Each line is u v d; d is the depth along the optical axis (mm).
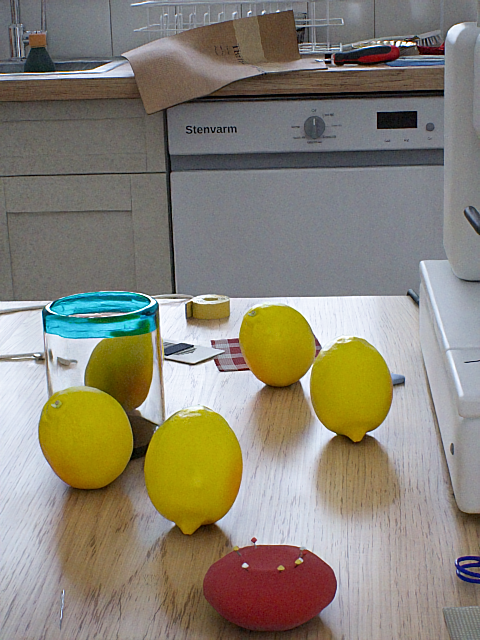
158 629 681
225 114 2388
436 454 912
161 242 2483
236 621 665
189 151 2411
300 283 2467
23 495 865
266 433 966
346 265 2451
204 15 2649
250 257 2460
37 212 2493
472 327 917
